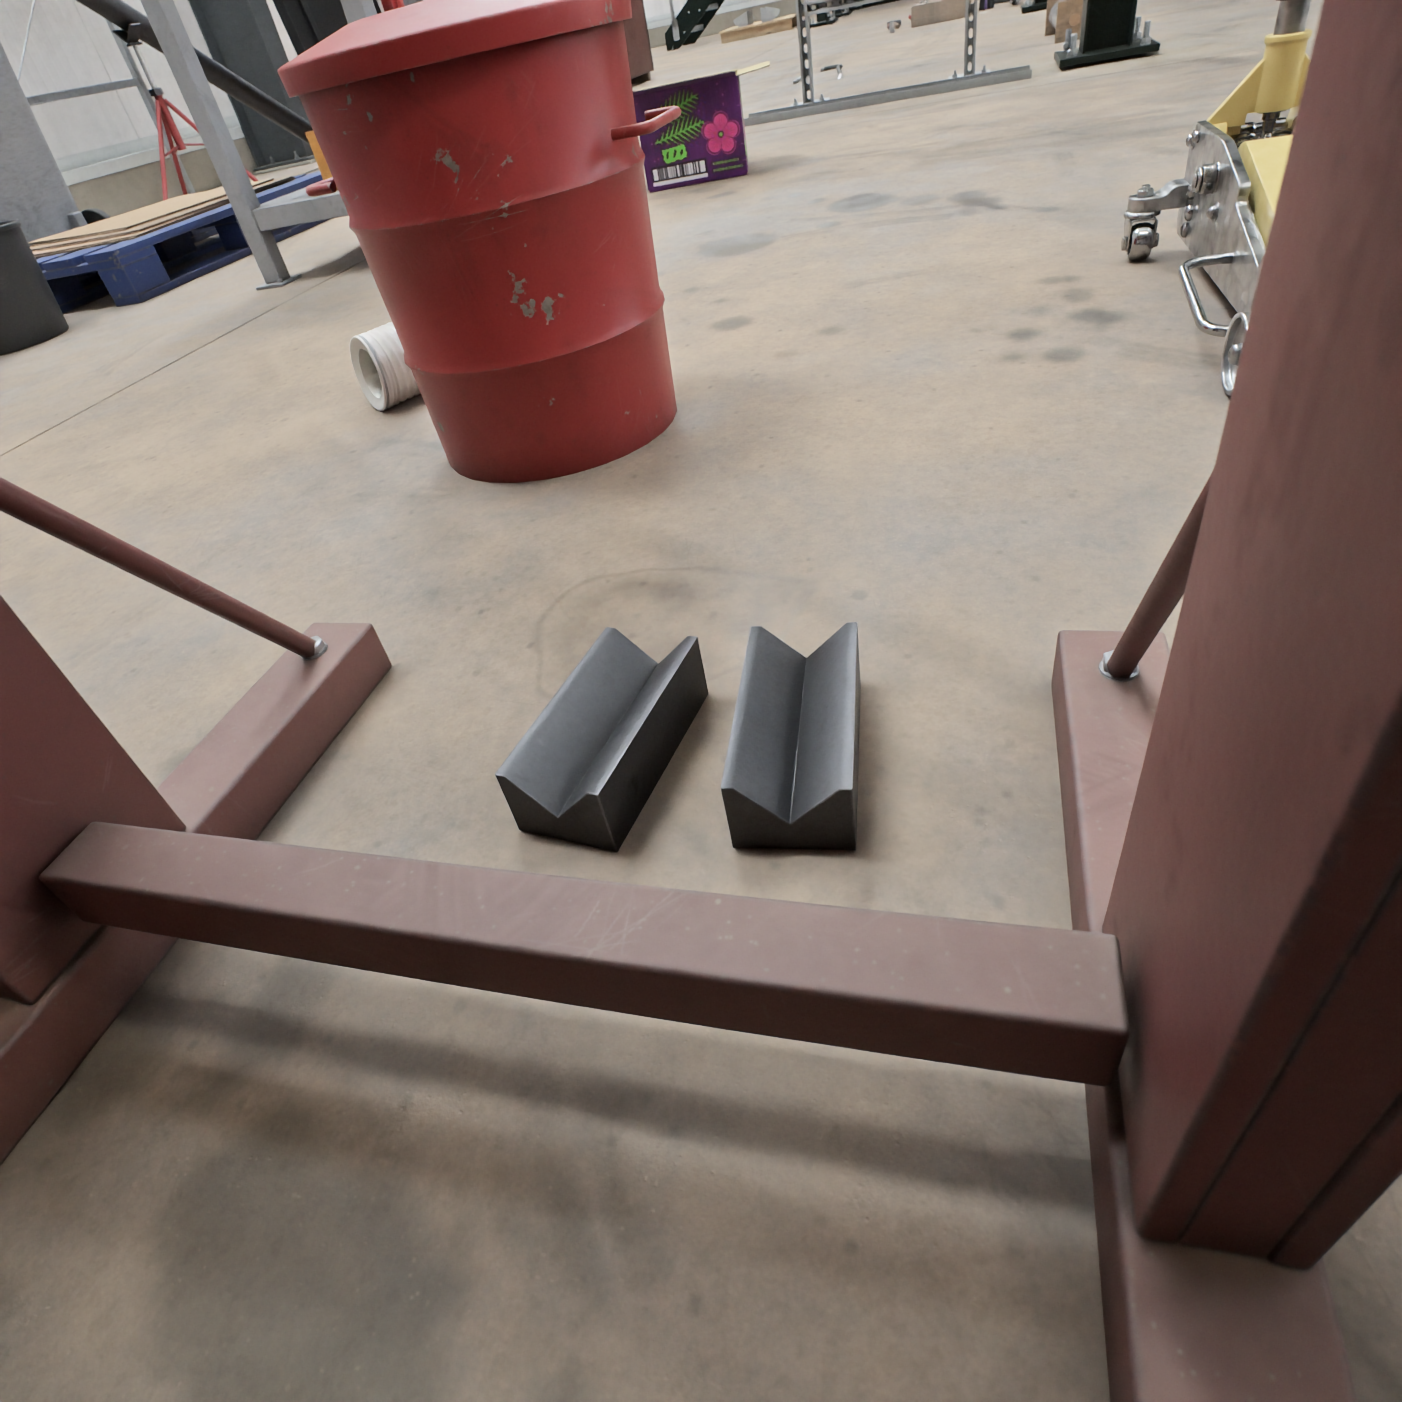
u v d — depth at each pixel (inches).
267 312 77.80
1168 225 49.90
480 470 37.54
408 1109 15.82
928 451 32.61
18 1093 16.58
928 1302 12.13
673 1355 12.18
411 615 29.92
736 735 19.25
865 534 28.72
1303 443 6.59
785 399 39.08
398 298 33.35
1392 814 5.53
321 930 14.80
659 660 25.28
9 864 16.47
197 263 107.36
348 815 22.45
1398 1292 11.25
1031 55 130.49
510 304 32.00
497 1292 13.21
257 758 22.24
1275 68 39.38
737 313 50.82
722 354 45.49
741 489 32.86
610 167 31.20
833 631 24.88
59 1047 17.35
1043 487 29.08
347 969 18.57
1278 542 7.04
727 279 57.32
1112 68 104.56
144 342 77.75
